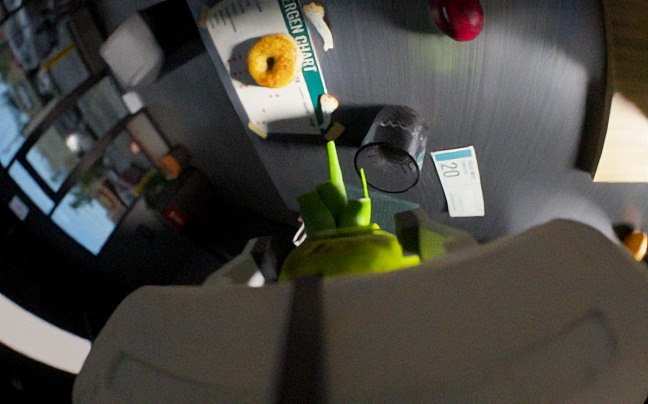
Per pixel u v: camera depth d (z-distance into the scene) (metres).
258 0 0.224
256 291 0.065
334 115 0.346
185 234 3.921
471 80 0.204
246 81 0.360
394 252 0.104
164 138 3.130
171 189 3.197
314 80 0.306
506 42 0.147
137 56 0.684
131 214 2.810
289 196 0.635
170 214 3.024
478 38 0.162
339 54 0.258
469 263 0.052
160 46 0.722
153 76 0.868
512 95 0.186
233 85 0.382
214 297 0.064
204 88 1.791
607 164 0.130
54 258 1.420
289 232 3.260
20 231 0.896
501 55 0.161
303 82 0.317
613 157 0.118
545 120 0.178
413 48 0.210
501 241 0.054
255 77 0.302
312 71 0.295
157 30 0.685
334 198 0.133
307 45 0.263
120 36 0.584
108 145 2.251
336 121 0.354
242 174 2.833
